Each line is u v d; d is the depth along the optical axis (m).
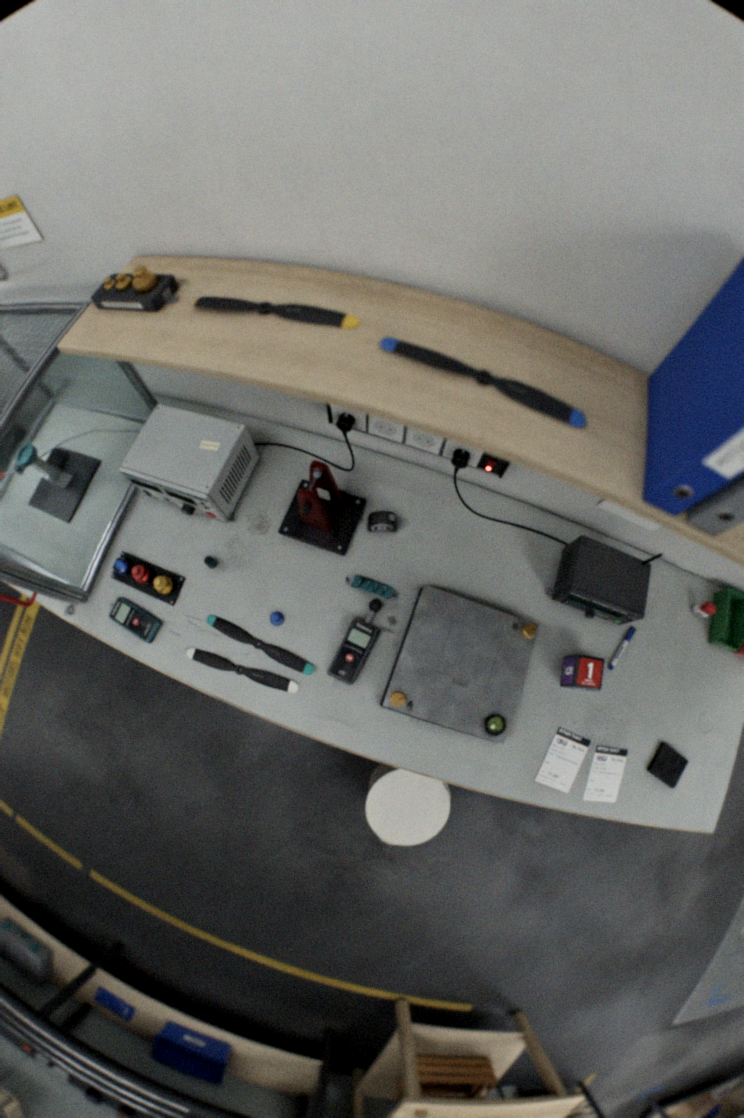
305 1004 1.375
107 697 1.774
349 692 0.969
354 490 1.097
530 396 0.507
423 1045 1.139
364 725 0.949
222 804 1.667
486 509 1.089
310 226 0.508
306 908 1.542
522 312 0.551
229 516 1.054
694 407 0.386
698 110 0.155
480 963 1.453
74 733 1.718
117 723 1.744
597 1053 1.177
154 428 0.955
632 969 1.377
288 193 0.453
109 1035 0.932
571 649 0.997
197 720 1.764
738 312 0.298
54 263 0.648
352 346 0.532
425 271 0.540
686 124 0.180
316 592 1.028
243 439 0.976
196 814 1.649
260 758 1.729
